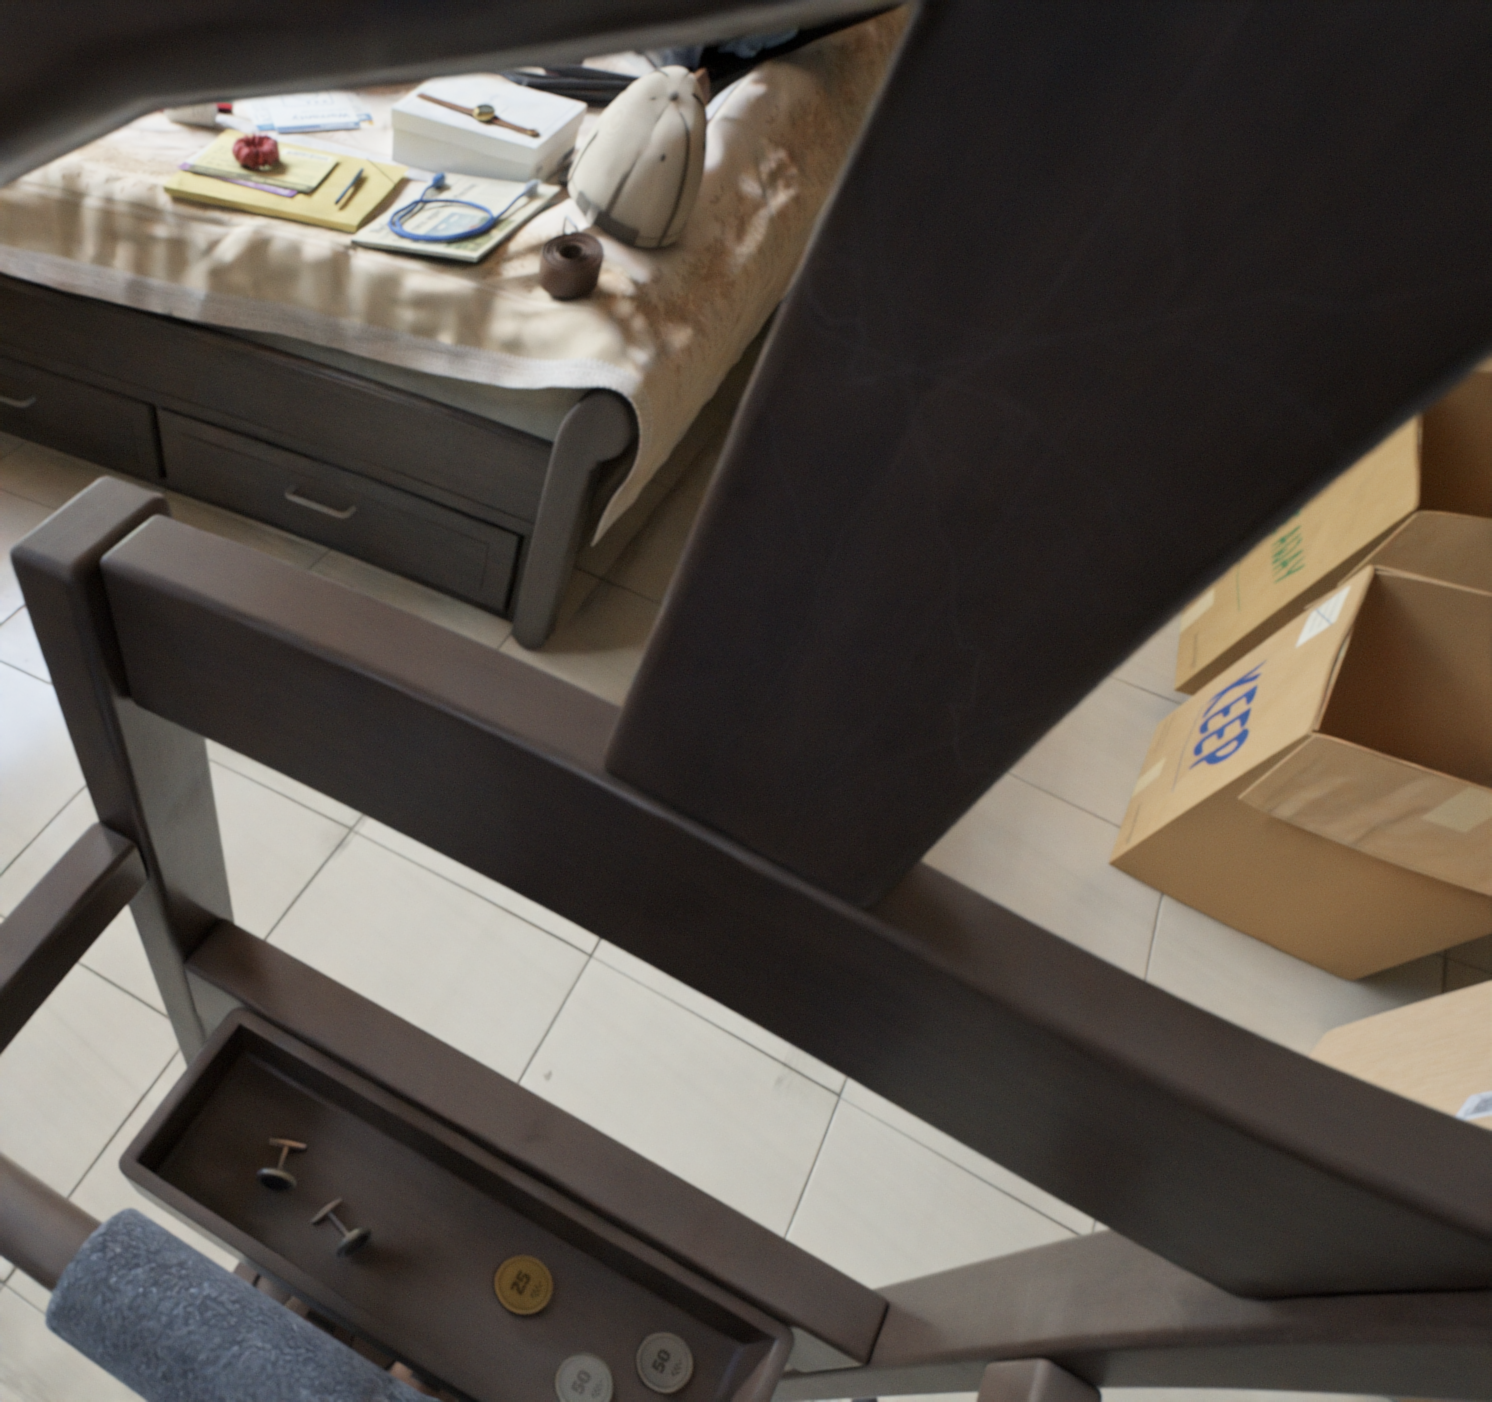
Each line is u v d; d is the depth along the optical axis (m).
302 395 1.308
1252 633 1.376
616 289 1.084
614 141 1.058
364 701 0.184
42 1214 0.210
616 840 0.176
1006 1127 0.173
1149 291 0.075
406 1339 0.309
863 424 0.093
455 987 1.196
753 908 0.169
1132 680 1.502
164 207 1.207
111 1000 1.180
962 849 1.320
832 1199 1.080
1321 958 1.229
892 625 0.109
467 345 1.128
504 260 1.099
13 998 0.268
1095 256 0.075
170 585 0.187
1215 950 1.253
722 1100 1.134
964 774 0.120
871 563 0.104
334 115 1.328
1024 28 0.069
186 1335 0.192
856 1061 0.186
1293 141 0.067
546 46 0.079
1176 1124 0.146
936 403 0.087
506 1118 0.338
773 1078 1.148
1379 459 1.303
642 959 0.203
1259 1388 0.181
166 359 1.378
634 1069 1.151
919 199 0.077
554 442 1.183
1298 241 0.070
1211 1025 0.146
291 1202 0.358
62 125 0.108
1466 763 1.277
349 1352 0.203
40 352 1.500
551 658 1.463
